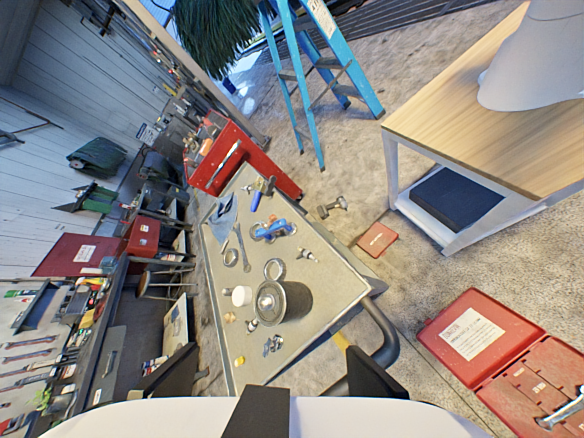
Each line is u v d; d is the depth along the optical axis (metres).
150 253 2.079
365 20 2.003
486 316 0.676
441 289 0.788
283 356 0.342
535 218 0.692
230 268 0.564
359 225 1.143
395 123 0.454
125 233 2.428
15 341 1.264
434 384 0.700
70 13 3.451
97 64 3.986
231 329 0.460
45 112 3.691
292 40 0.838
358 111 1.532
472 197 0.629
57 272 1.710
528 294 0.638
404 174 1.080
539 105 0.289
